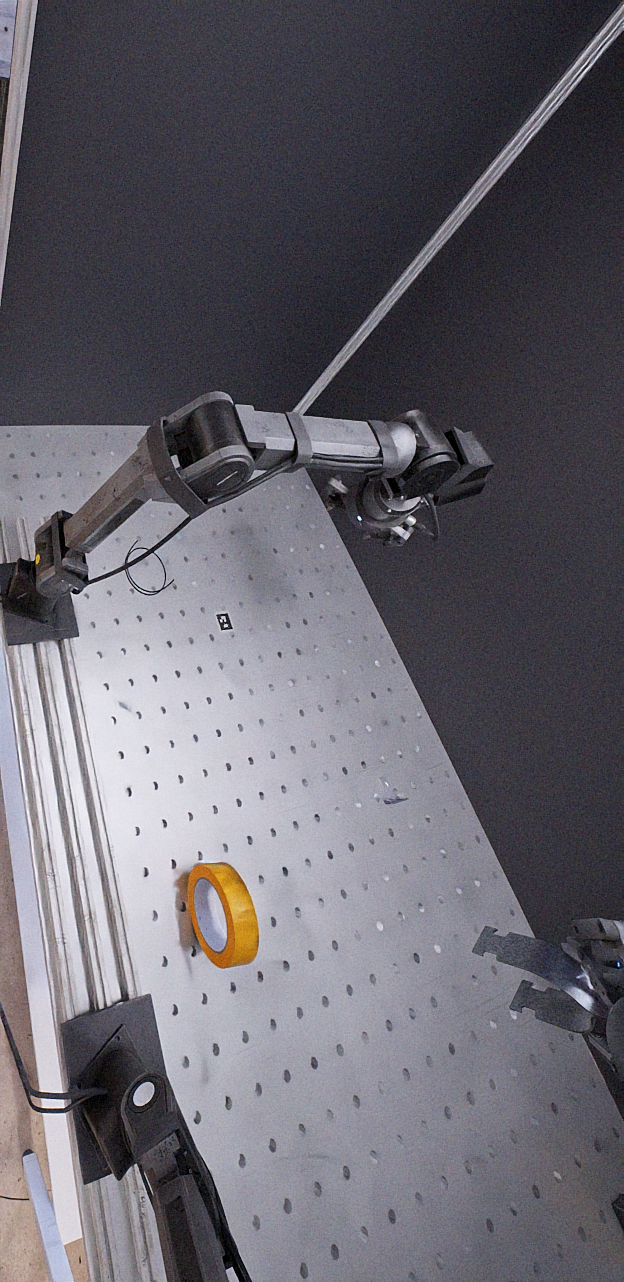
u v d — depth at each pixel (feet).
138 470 1.587
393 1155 1.660
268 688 2.578
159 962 1.880
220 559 2.960
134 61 1.629
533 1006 1.177
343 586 3.032
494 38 1.685
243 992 1.866
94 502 1.816
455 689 2.499
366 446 1.439
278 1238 1.508
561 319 1.939
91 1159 1.493
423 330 2.559
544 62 1.773
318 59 1.688
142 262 2.333
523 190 2.031
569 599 1.976
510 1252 1.559
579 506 1.924
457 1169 1.661
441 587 2.556
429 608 2.632
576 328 1.891
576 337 1.893
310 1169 1.612
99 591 2.702
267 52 1.652
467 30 1.655
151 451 1.539
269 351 2.990
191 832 2.152
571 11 1.635
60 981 1.780
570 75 1.798
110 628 2.601
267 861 2.135
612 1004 0.884
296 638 2.769
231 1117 1.660
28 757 2.183
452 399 2.433
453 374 2.418
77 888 1.951
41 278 2.327
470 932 2.103
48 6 1.468
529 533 2.119
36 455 3.117
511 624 2.213
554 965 1.103
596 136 1.767
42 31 1.521
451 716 2.525
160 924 1.950
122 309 2.558
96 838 2.082
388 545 2.097
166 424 1.590
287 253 2.398
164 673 2.523
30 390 2.963
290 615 2.844
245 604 2.826
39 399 3.042
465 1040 1.881
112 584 2.739
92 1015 1.695
